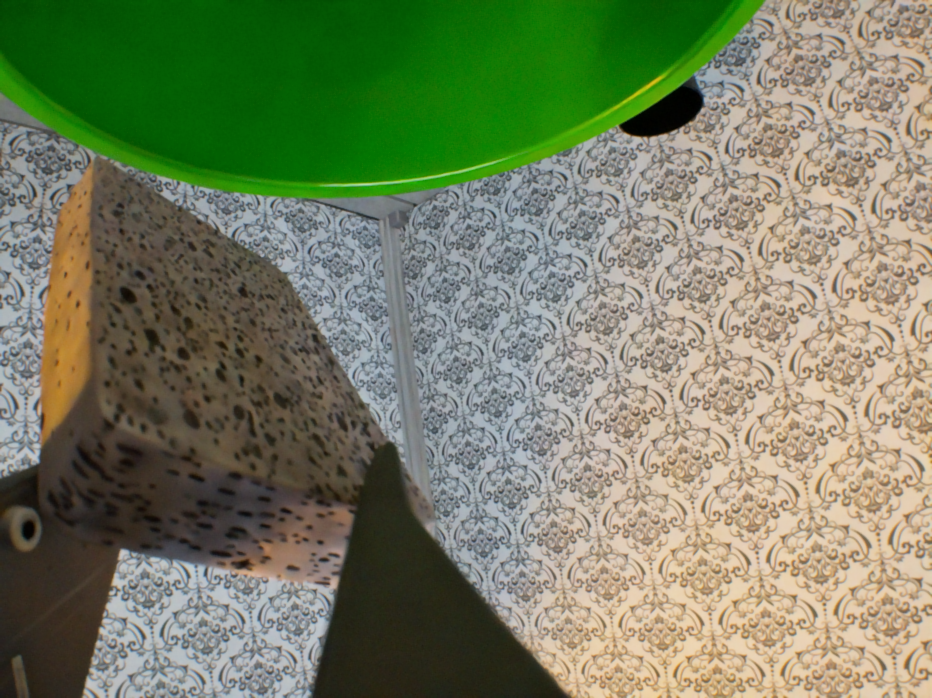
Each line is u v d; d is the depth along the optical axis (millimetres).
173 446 71
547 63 256
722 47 199
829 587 400
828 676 387
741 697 433
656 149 547
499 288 669
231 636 500
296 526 89
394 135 274
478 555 652
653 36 216
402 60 281
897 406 383
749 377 469
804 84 447
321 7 281
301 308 167
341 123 271
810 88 444
